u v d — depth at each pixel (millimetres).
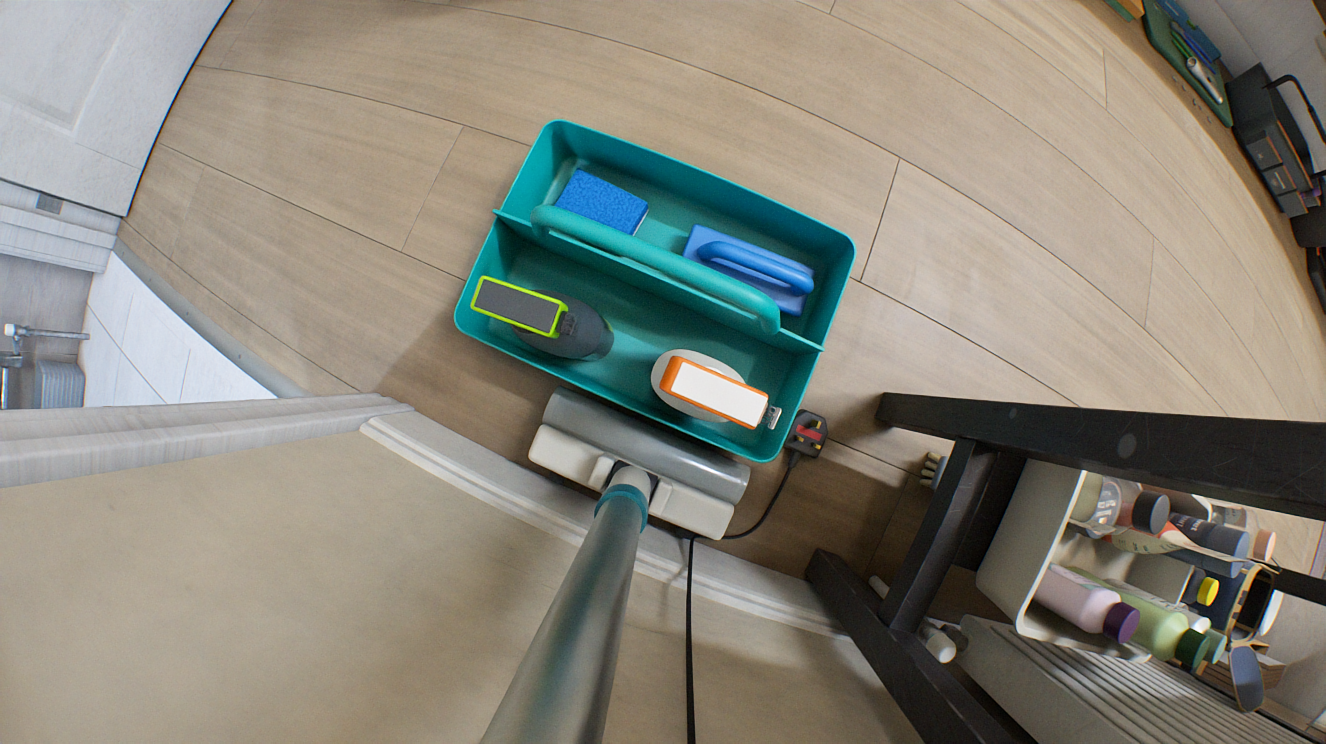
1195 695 220
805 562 565
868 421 571
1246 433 107
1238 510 248
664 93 586
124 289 580
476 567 324
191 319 573
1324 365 569
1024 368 572
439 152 584
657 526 567
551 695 117
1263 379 570
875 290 577
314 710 130
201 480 213
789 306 536
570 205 544
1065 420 251
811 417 545
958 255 578
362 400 502
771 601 461
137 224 585
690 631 334
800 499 567
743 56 588
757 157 582
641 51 588
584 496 563
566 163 578
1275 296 577
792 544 565
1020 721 271
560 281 574
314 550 234
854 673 370
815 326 525
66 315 516
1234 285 578
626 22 590
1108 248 579
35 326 413
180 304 575
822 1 592
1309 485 60
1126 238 580
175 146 590
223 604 146
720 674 310
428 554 307
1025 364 573
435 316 576
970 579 562
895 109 585
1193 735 136
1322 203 400
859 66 588
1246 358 572
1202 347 573
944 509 358
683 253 541
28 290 373
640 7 591
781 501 567
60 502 96
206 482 215
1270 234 584
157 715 68
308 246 580
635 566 447
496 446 570
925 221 579
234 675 116
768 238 575
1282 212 576
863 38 590
